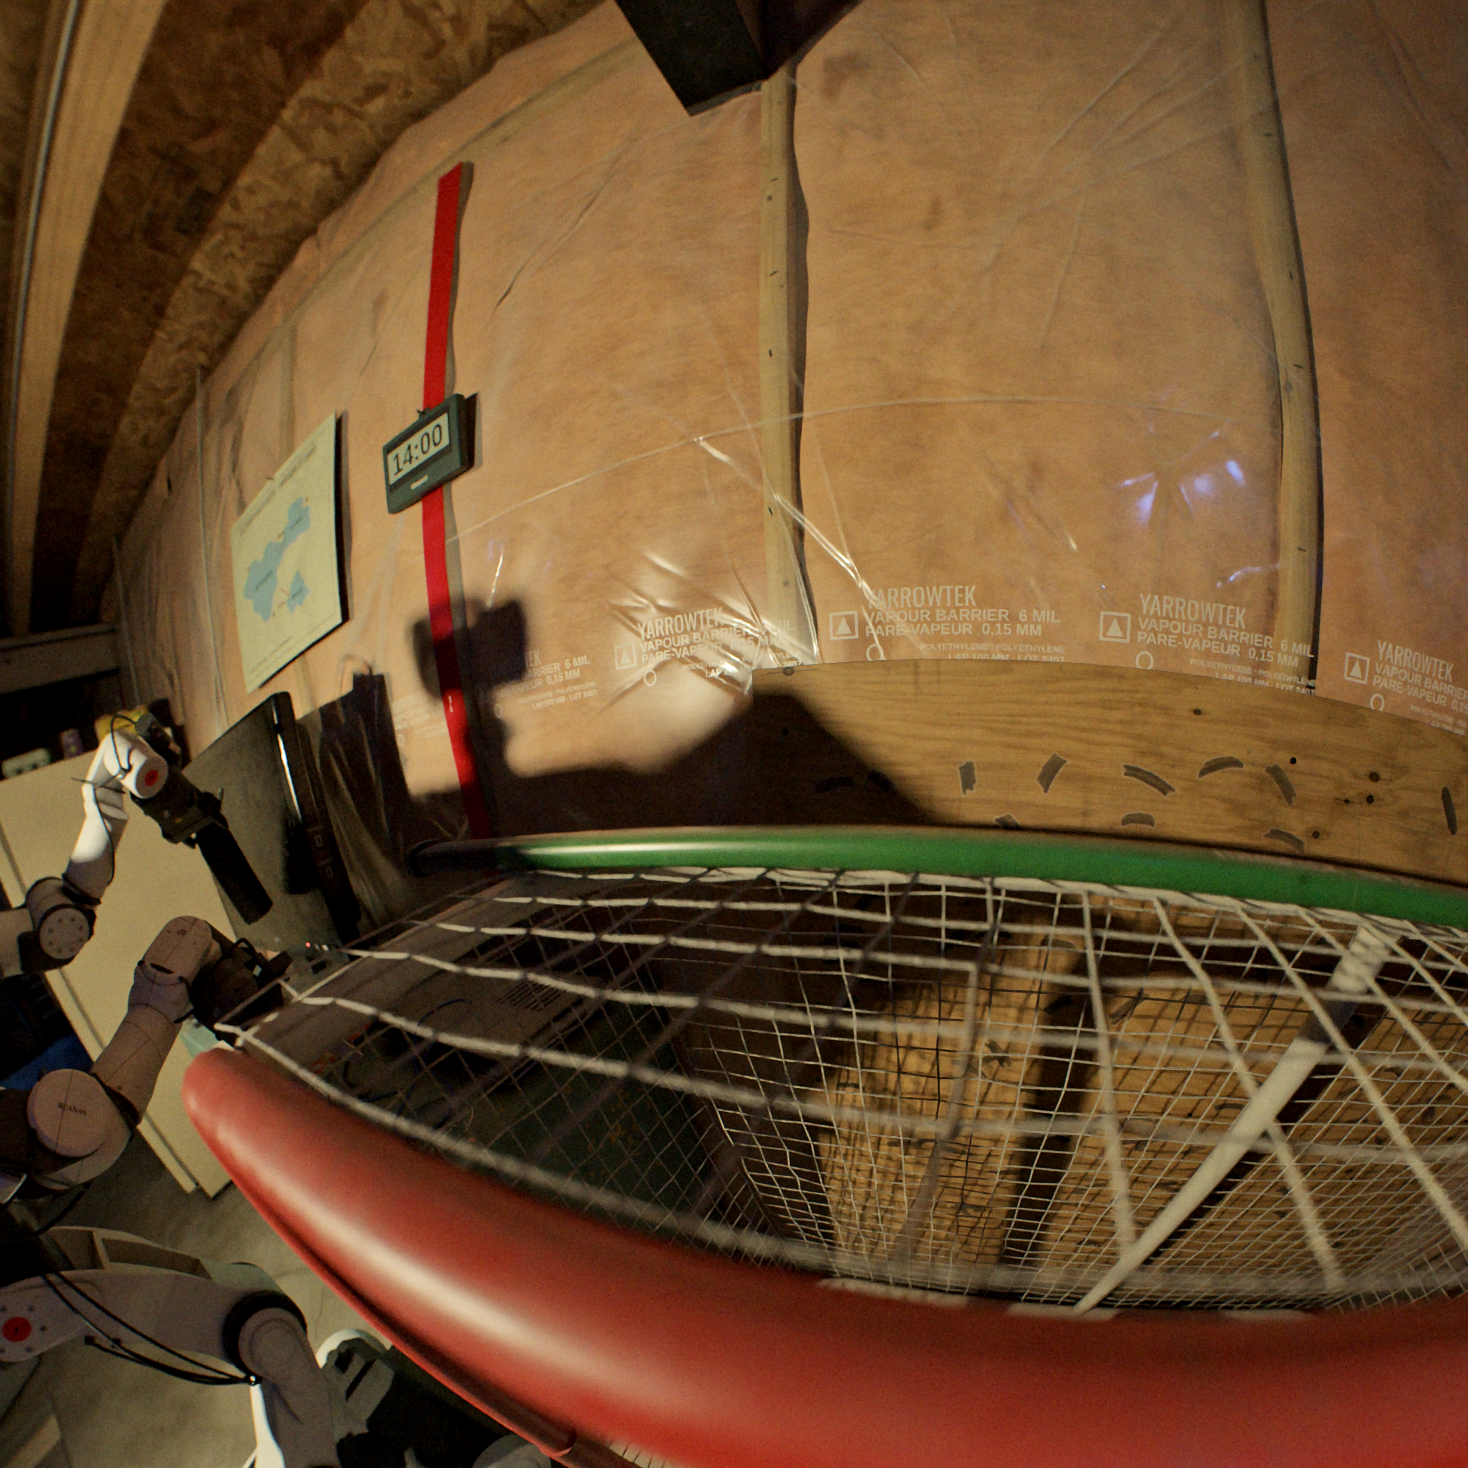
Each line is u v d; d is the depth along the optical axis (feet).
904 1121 0.411
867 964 2.450
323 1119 0.357
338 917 2.227
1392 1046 2.025
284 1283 2.949
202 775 1.996
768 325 1.187
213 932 1.213
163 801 1.219
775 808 2.172
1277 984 2.045
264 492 1.508
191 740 2.997
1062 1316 0.265
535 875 1.083
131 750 0.945
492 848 1.070
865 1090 2.834
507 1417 1.054
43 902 0.704
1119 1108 2.550
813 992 2.591
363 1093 1.781
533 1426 1.129
